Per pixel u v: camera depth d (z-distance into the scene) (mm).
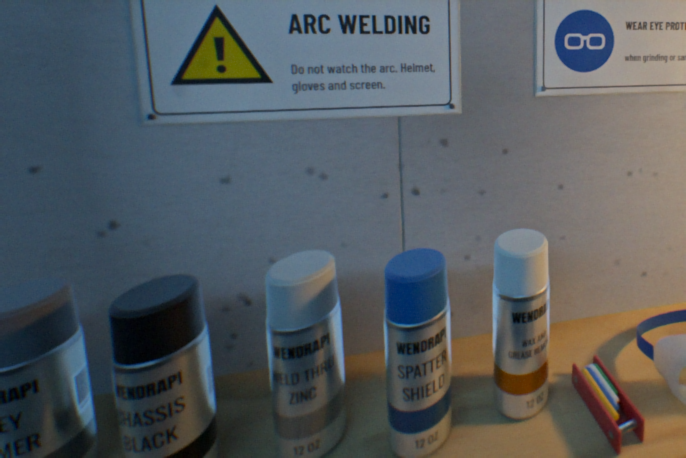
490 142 604
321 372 446
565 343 622
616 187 659
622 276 681
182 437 405
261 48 522
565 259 654
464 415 508
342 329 588
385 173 576
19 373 380
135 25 489
